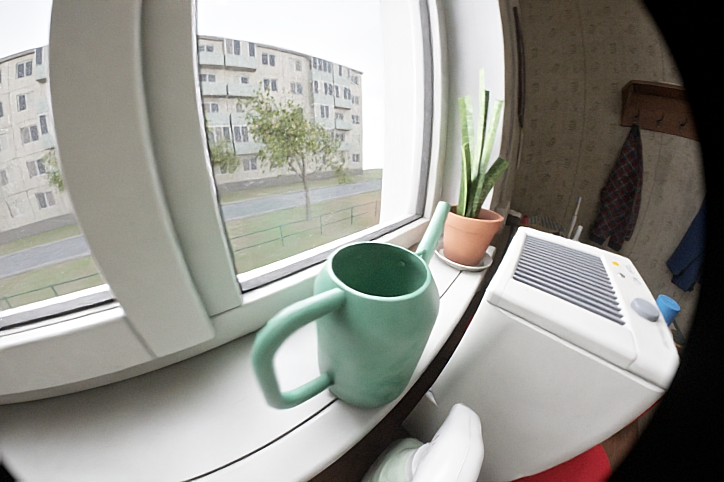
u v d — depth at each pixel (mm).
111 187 92
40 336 70
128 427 92
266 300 212
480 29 242
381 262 179
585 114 562
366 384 110
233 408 130
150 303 122
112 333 106
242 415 125
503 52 229
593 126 540
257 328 215
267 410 131
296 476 82
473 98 310
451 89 342
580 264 91
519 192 1060
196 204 145
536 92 781
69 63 56
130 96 85
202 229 153
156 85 104
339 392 131
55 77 54
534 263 110
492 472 71
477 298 406
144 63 94
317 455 96
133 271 110
